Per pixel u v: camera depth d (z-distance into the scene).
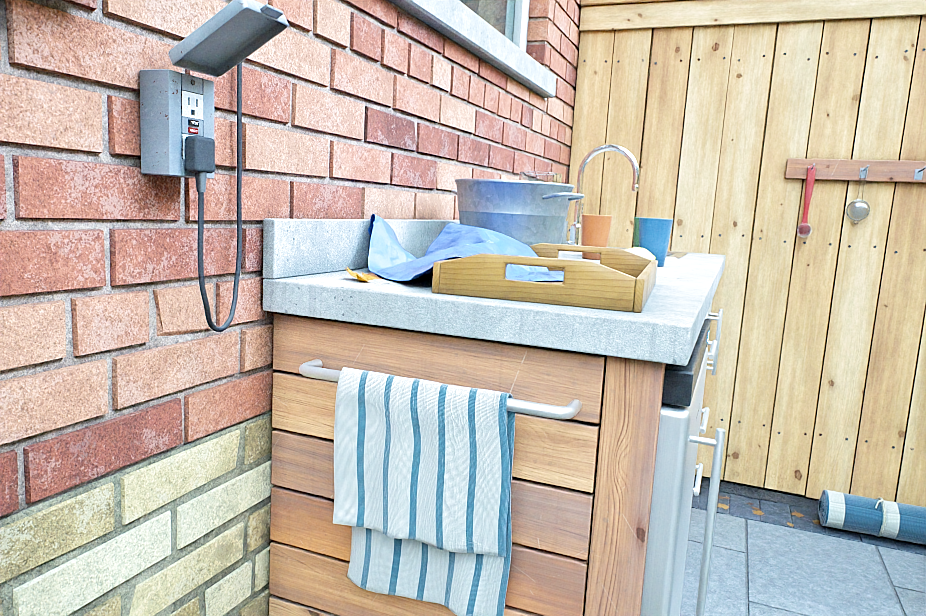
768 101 2.480
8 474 0.703
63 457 0.761
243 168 0.985
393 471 0.917
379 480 0.934
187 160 0.808
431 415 0.889
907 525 2.283
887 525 2.305
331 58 1.161
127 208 0.804
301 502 1.089
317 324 1.038
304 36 1.089
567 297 0.913
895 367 2.409
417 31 1.426
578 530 0.920
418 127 1.486
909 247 2.351
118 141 0.781
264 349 1.066
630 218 2.686
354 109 1.234
